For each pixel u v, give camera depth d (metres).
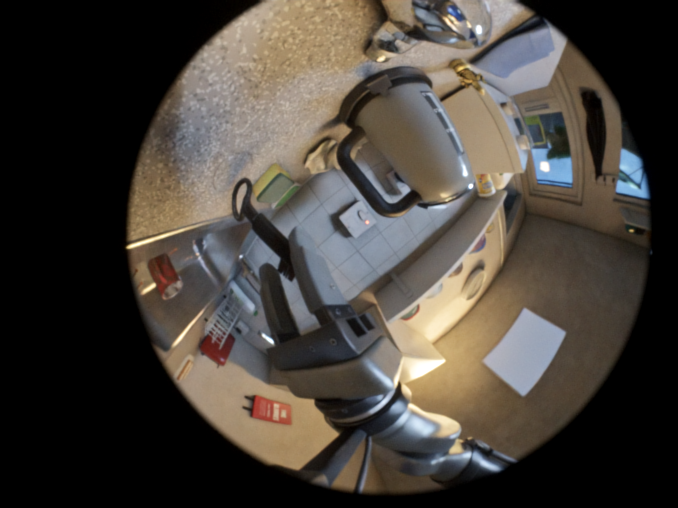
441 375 0.545
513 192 1.199
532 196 0.977
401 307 0.410
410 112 0.115
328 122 0.149
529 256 0.839
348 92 0.096
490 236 0.791
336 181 0.397
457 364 0.572
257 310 0.331
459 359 0.607
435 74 0.092
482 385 0.251
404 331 0.528
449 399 0.277
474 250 0.509
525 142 0.135
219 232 0.150
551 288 0.396
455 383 0.405
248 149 0.059
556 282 0.371
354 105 0.124
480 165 0.301
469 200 0.630
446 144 0.138
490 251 0.838
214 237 0.136
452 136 0.135
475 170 0.333
